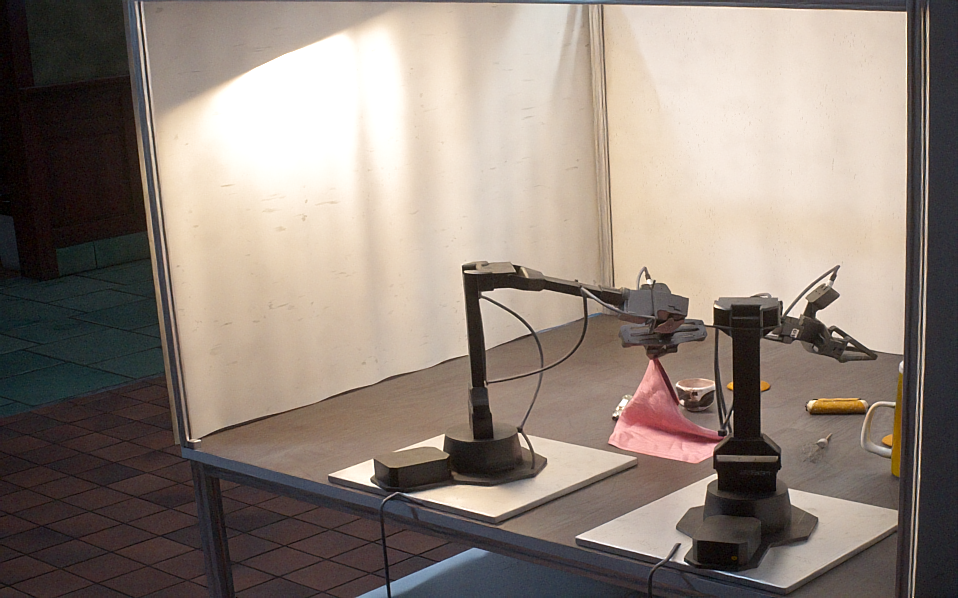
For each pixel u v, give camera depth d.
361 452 3.255
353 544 4.598
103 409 5.922
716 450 2.717
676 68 3.948
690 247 4.069
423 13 3.631
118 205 8.285
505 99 3.871
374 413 3.499
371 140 3.595
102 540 4.680
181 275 3.276
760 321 2.629
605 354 3.875
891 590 2.513
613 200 4.155
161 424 5.727
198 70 3.226
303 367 3.548
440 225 3.788
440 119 3.725
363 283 3.637
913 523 2.338
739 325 2.637
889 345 3.786
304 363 3.548
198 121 3.250
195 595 4.282
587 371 3.745
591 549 2.730
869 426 3.013
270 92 3.357
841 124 3.710
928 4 2.122
